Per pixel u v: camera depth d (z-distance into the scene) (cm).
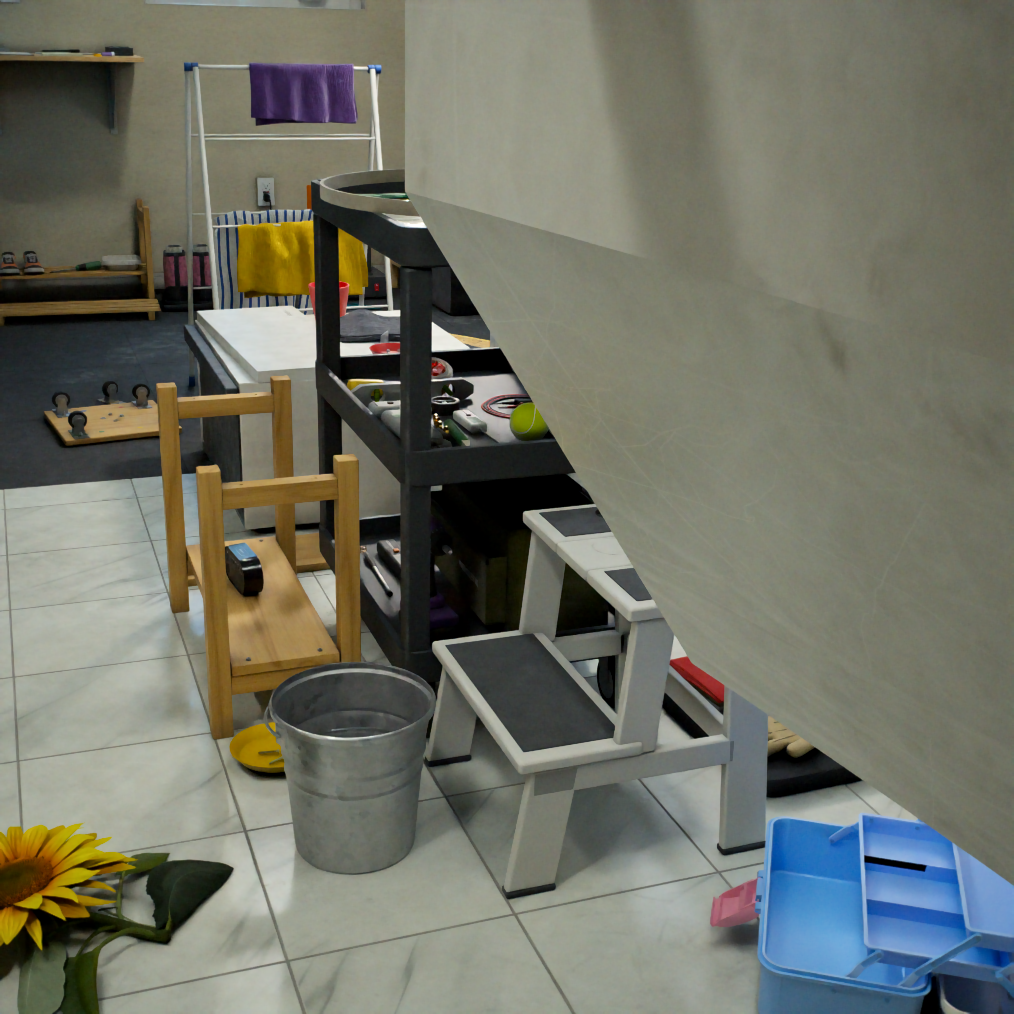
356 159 583.0
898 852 178.2
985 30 11.1
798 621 19.2
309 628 232.9
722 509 18.6
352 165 583.2
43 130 536.9
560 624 229.9
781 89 13.0
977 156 11.3
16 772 210.8
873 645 17.6
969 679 16.1
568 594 228.6
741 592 20.4
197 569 256.4
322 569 290.8
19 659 247.5
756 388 15.2
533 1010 162.8
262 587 244.0
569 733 183.6
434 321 534.5
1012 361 11.4
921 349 12.2
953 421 12.6
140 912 178.7
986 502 13.2
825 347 13.5
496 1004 163.6
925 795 19.9
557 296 18.0
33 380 434.3
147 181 556.6
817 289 13.1
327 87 388.1
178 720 227.5
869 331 12.7
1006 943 152.5
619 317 16.9
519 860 181.9
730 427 16.5
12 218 543.5
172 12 539.1
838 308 12.9
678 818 203.0
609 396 19.1
